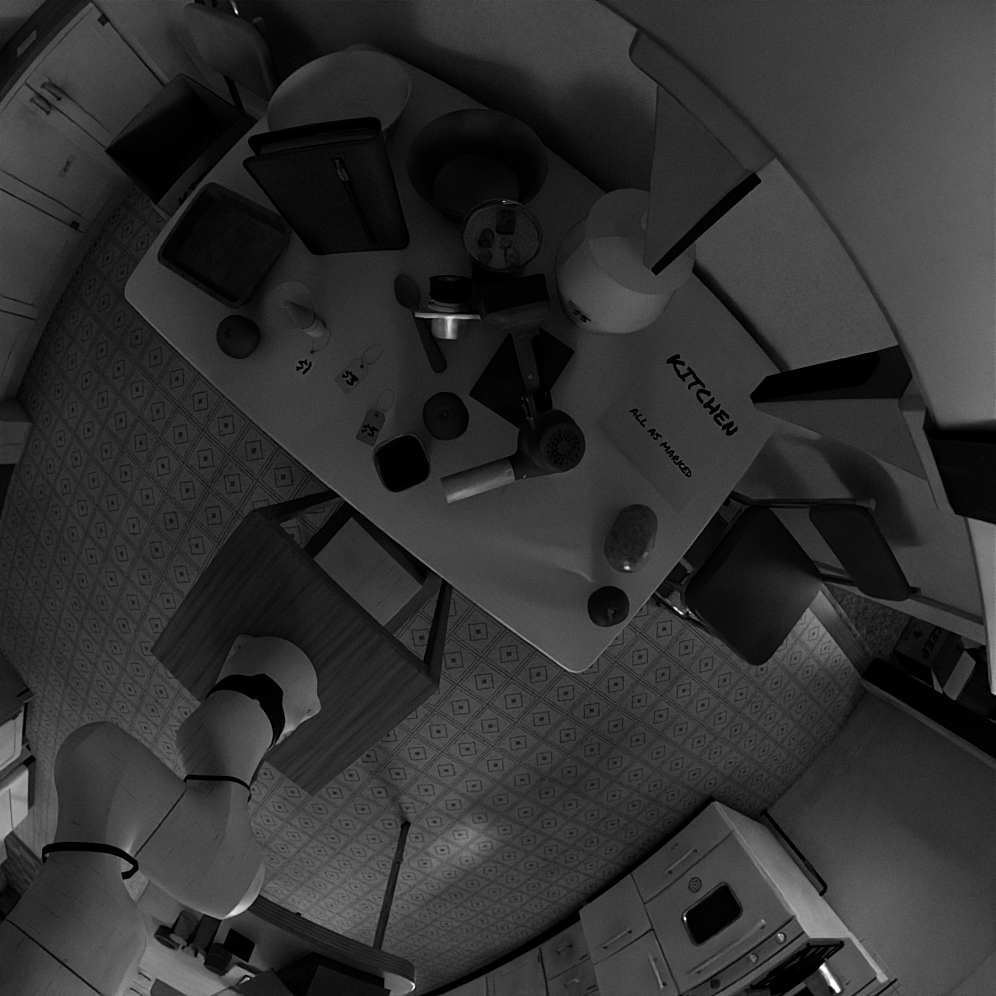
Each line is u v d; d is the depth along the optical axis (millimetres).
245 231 480
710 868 1312
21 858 1383
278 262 497
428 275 523
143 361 1177
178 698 1359
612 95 374
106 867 158
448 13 349
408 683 609
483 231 412
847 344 456
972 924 458
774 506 790
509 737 1511
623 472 587
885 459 55
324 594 578
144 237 1098
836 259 364
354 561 1112
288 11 419
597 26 284
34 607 1226
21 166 494
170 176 711
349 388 533
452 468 563
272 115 402
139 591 1287
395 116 417
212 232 473
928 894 743
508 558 588
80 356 1129
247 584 564
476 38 380
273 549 561
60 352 1108
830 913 1008
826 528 673
